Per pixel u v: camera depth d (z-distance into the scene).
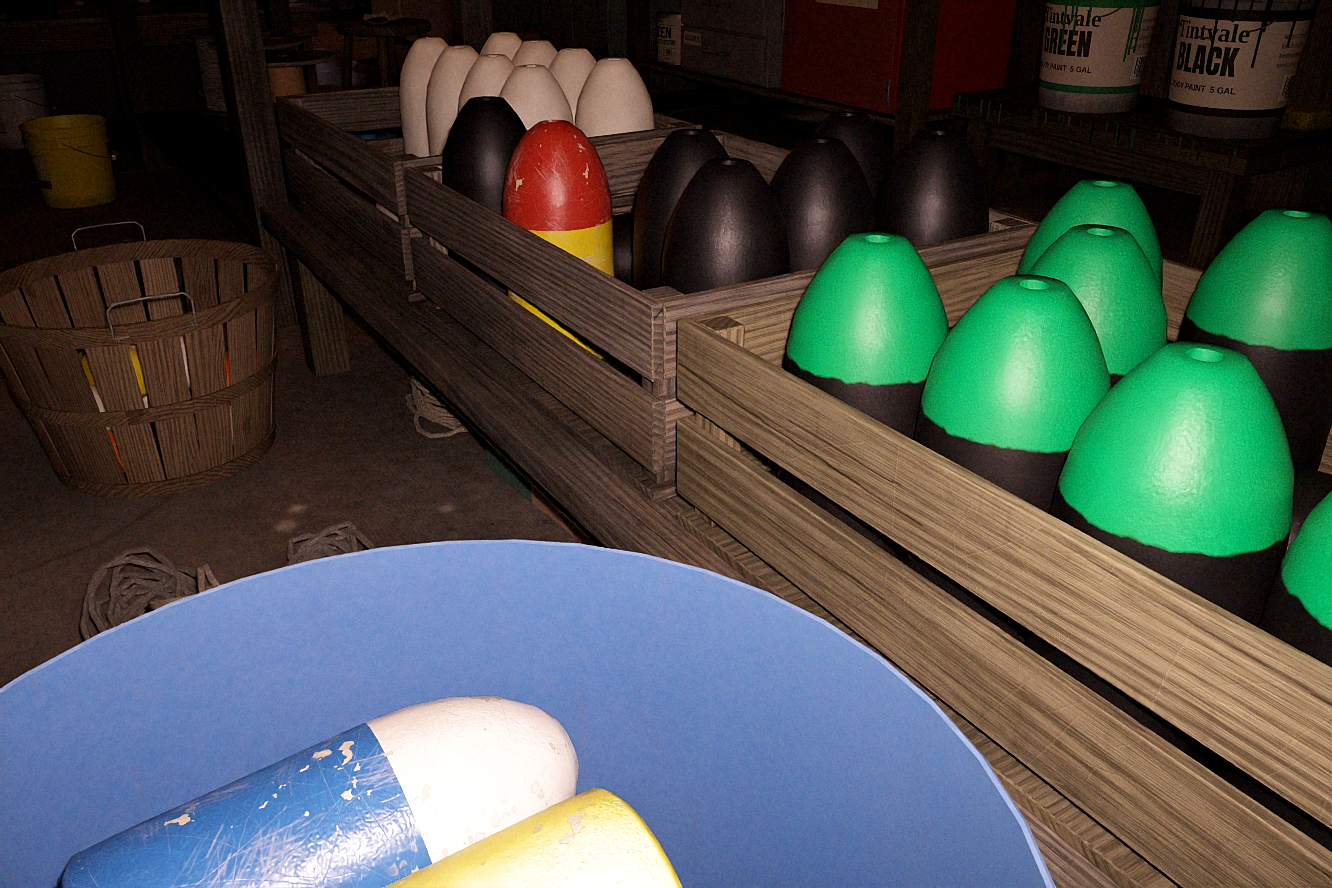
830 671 0.672
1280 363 0.861
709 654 0.741
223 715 0.735
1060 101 3.025
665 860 0.544
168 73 4.627
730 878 0.819
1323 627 0.535
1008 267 1.102
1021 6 3.610
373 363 2.203
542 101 1.619
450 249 1.434
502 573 0.760
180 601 0.687
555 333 1.160
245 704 0.742
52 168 3.245
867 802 0.678
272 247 2.314
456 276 1.370
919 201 1.153
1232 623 0.538
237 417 1.744
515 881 0.525
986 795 0.554
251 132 2.205
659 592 0.739
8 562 1.549
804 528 0.835
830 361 0.805
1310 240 0.846
